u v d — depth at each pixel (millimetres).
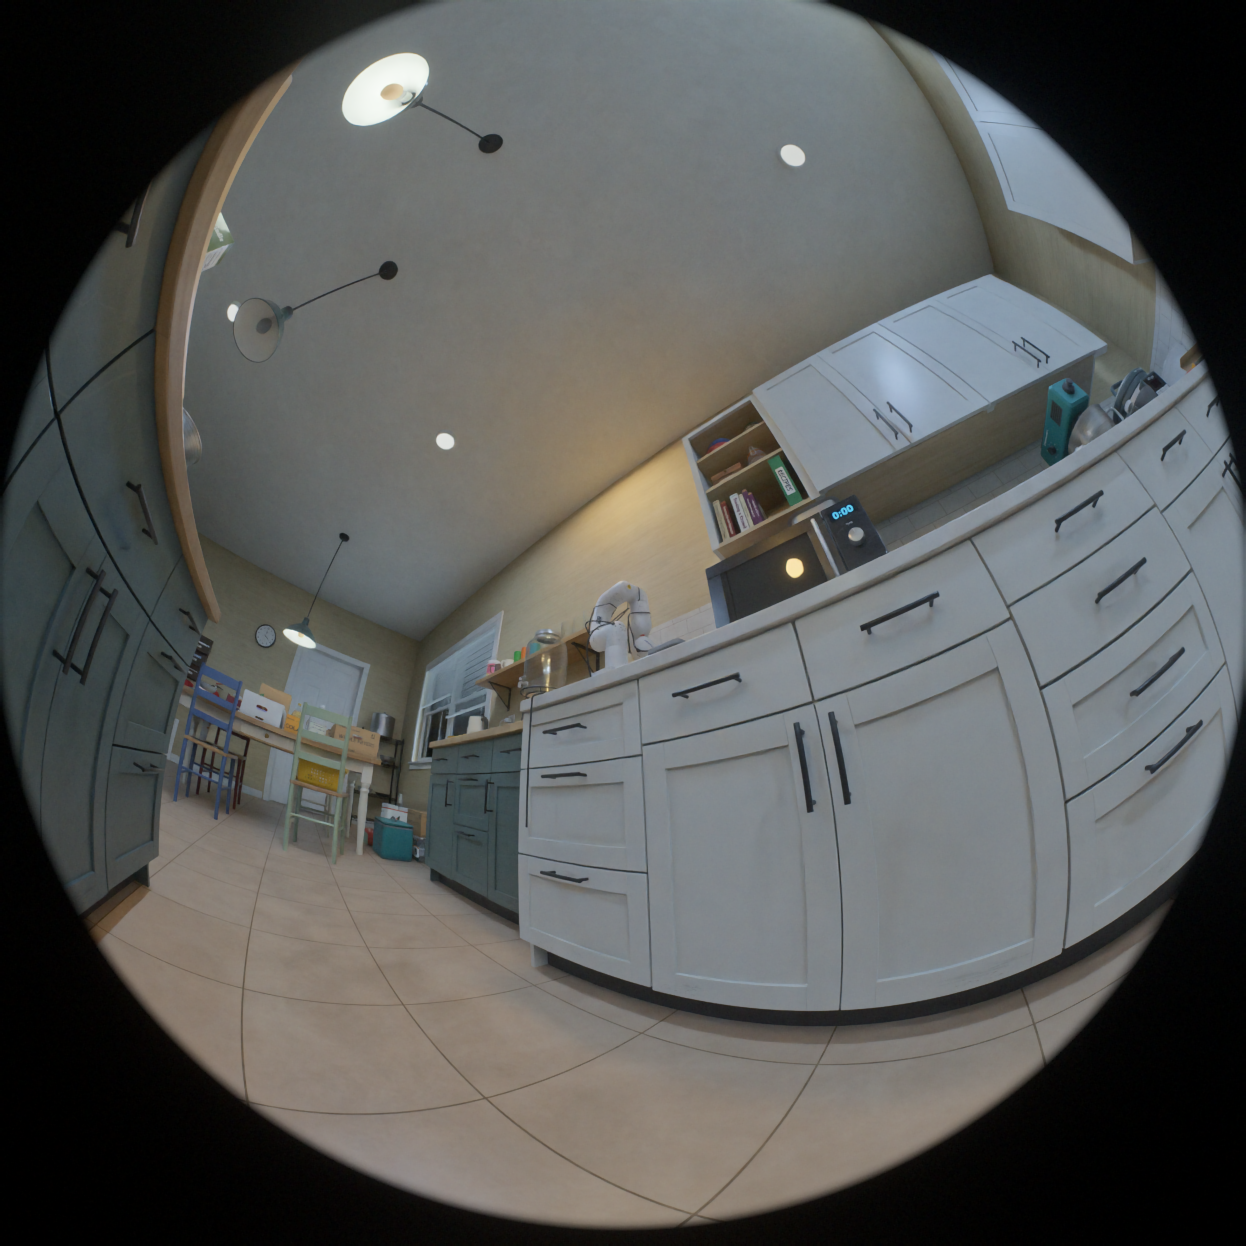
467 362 1731
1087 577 237
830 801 465
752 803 562
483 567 3410
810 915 382
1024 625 326
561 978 622
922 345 852
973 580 418
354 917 695
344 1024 175
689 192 954
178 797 760
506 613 2974
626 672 882
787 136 558
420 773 3099
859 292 1277
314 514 2553
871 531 720
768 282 1352
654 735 768
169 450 196
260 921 351
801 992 299
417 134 458
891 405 872
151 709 287
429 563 3305
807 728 551
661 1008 461
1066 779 185
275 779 2477
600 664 1916
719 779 628
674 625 1667
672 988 432
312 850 1306
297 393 1571
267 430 1713
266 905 452
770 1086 141
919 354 858
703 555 1727
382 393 1782
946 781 349
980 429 713
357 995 288
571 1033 357
